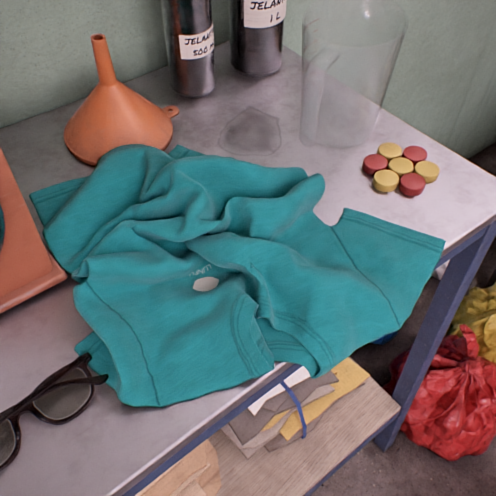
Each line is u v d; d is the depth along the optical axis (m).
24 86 0.759
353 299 0.569
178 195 0.596
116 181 0.664
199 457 0.881
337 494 1.202
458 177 0.710
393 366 1.297
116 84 0.703
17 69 0.740
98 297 0.552
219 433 1.058
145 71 0.860
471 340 1.137
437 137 1.646
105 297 0.557
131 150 0.686
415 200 0.684
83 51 0.780
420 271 0.612
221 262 0.571
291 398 0.997
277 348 0.546
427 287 1.549
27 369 0.536
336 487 1.210
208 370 0.528
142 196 0.627
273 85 0.839
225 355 0.531
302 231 0.644
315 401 1.048
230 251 0.564
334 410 1.089
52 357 0.544
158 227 0.587
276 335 0.556
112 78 0.694
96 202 0.649
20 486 0.470
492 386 1.197
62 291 0.594
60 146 0.744
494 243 1.653
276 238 0.626
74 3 0.736
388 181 0.689
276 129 0.773
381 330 0.579
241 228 0.616
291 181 0.668
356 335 0.572
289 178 0.665
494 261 1.610
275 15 0.786
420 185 0.684
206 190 0.624
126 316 0.546
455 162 0.728
